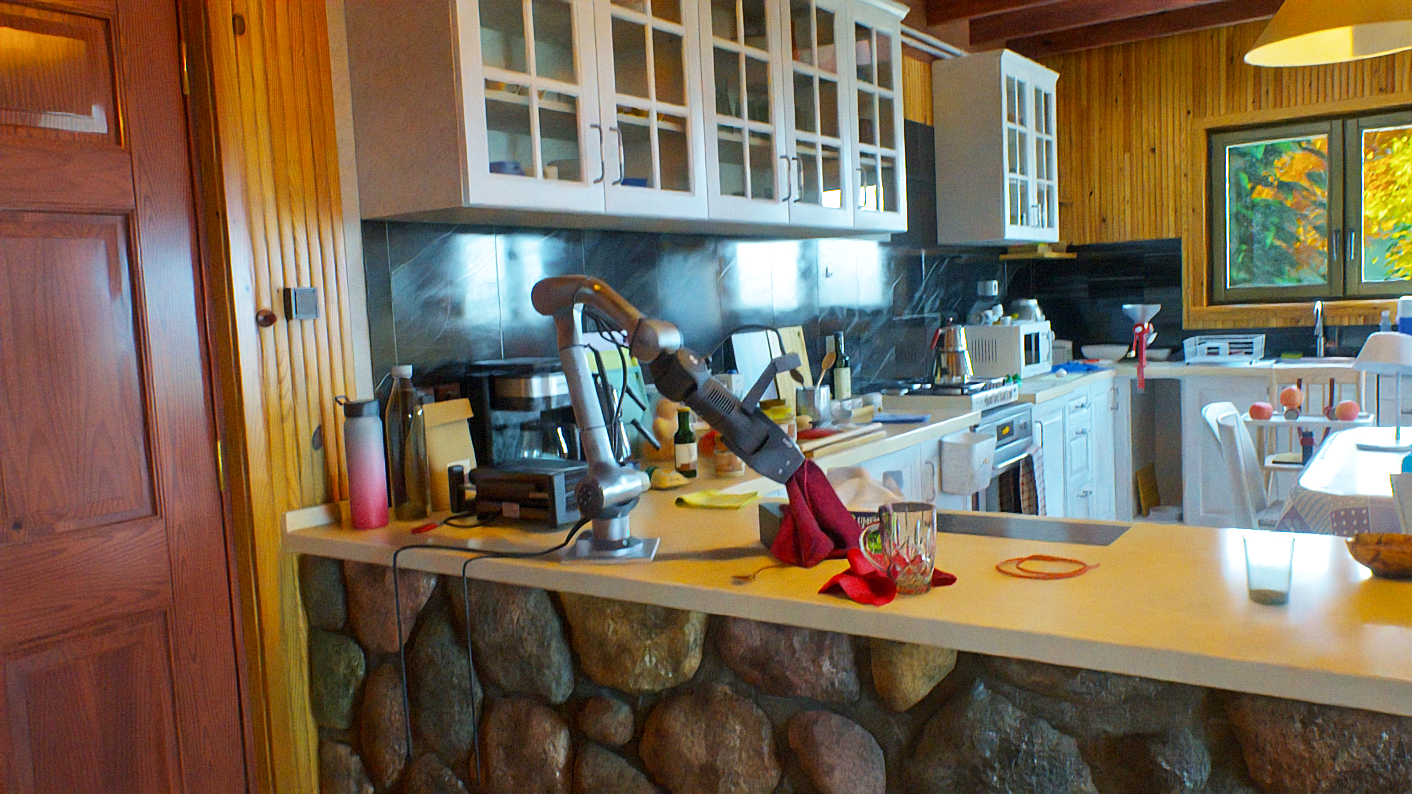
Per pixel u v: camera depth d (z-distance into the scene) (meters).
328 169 2.320
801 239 3.987
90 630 1.982
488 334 2.696
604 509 1.817
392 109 2.291
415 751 2.124
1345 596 1.422
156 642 2.083
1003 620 1.393
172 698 2.107
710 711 1.687
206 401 2.147
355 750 2.244
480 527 2.171
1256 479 3.967
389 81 2.287
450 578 2.006
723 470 2.613
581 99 2.471
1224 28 5.538
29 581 1.882
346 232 2.357
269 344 2.205
